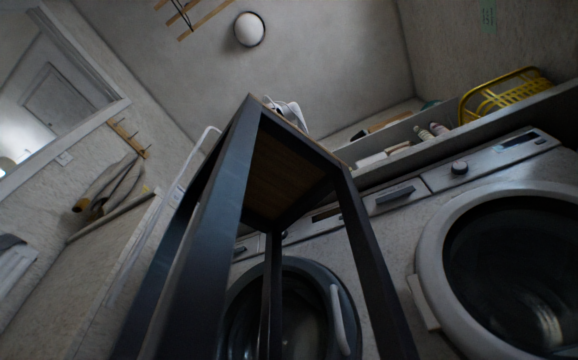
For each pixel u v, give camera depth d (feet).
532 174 1.708
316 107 6.894
